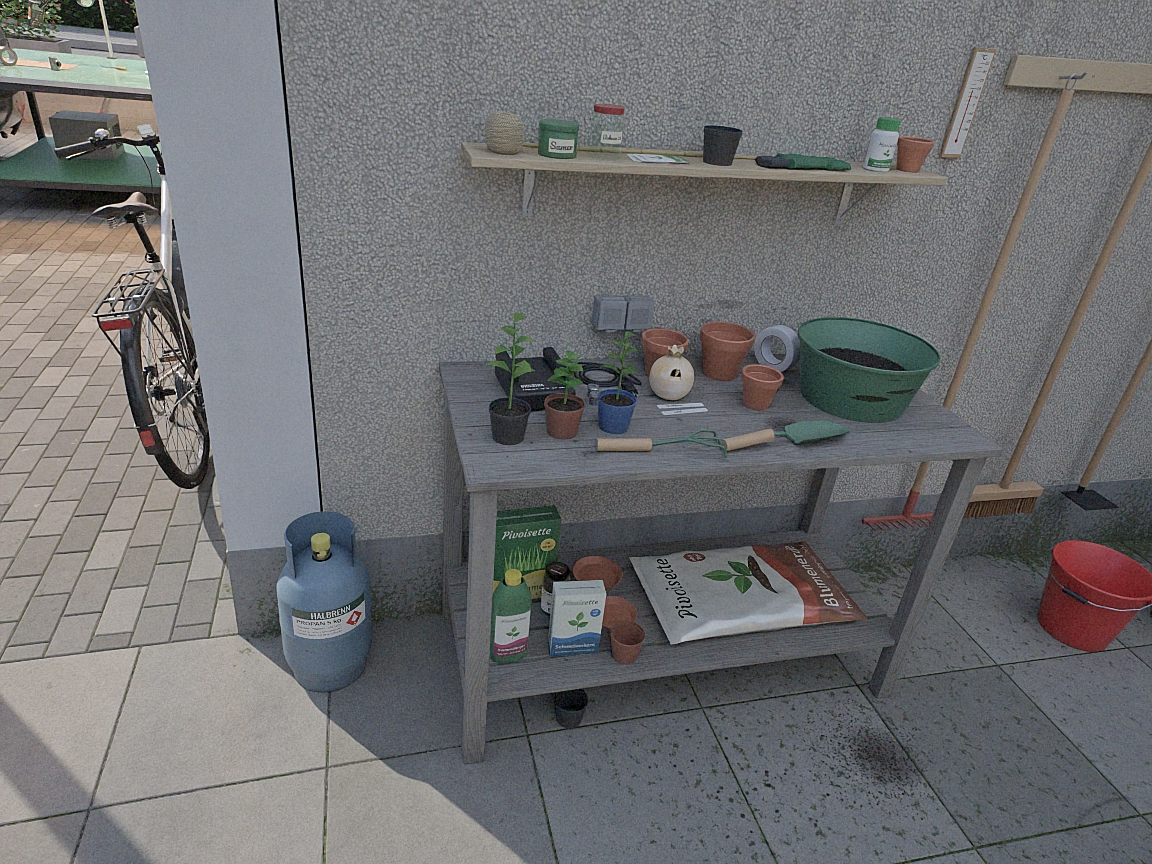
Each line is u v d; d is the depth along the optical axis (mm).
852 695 2293
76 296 4287
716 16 1778
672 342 2065
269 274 1801
